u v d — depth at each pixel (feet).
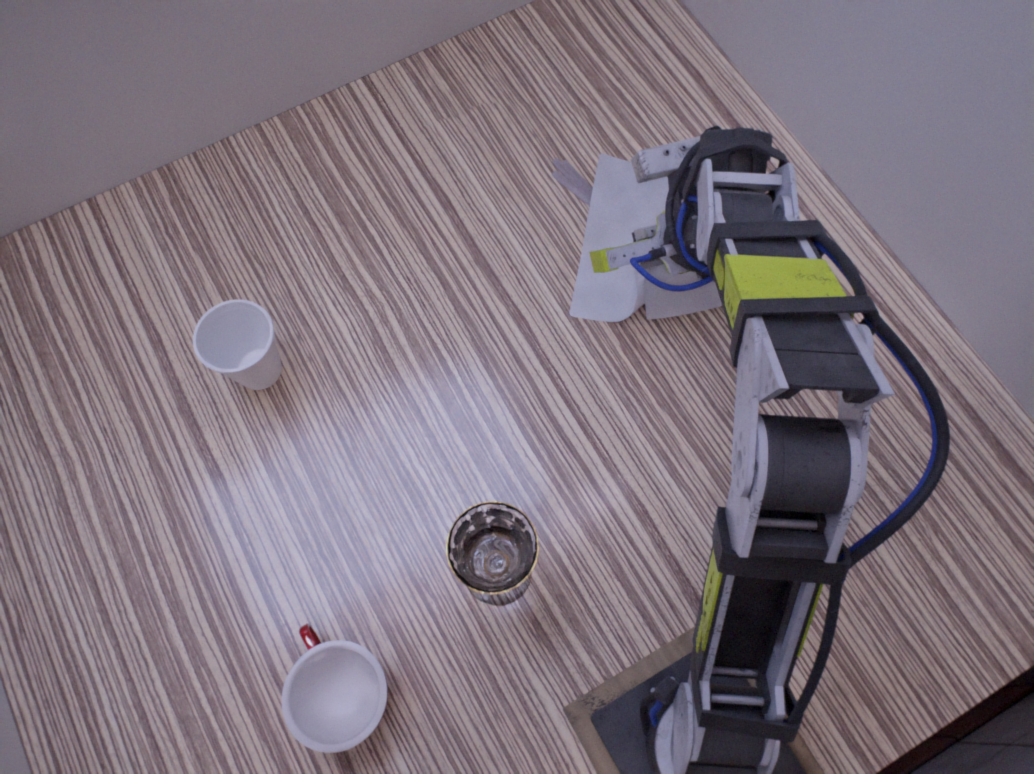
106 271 3.229
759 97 3.504
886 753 2.584
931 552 2.808
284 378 3.059
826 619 1.837
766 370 1.573
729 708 2.108
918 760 4.332
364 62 3.497
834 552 1.694
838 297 1.716
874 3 2.719
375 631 2.731
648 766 2.495
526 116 3.479
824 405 3.002
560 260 3.228
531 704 2.645
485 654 2.701
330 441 2.969
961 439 2.951
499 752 2.595
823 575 1.781
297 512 2.877
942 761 4.178
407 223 3.295
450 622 2.739
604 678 2.672
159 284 3.206
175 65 3.044
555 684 2.666
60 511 2.886
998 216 2.681
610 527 2.848
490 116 3.481
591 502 2.881
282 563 2.814
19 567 2.817
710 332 3.111
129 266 3.236
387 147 3.428
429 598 2.768
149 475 2.930
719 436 2.963
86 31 2.764
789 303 1.709
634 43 3.615
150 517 2.875
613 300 3.159
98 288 3.202
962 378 3.035
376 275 3.212
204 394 3.039
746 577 1.968
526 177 3.369
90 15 2.726
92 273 3.226
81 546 2.841
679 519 2.856
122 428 2.994
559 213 3.306
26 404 3.031
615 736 2.526
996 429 2.964
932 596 2.755
